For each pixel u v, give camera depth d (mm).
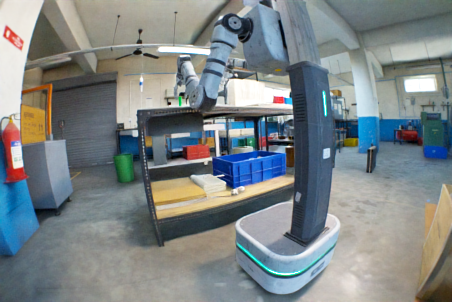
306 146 546
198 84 655
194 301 531
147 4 2150
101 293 446
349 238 800
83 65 2949
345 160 2891
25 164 834
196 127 1333
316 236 580
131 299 474
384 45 2356
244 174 1458
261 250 582
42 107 2875
